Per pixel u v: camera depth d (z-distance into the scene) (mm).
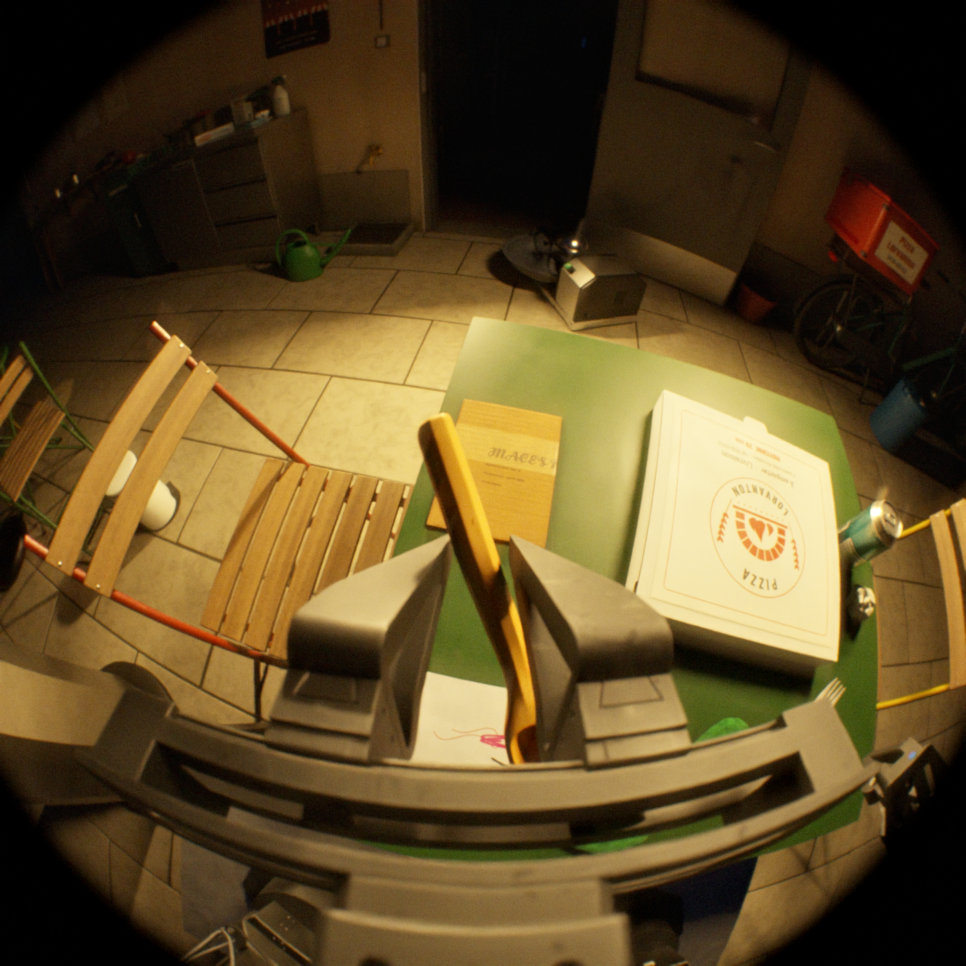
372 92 1328
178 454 1318
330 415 1405
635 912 302
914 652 899
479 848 62
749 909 524
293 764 52
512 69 4846
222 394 609
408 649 107
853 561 370
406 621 85
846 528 384
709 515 398
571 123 4762
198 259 1989
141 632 980
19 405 1541
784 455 444
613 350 577
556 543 425
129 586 1051
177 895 519
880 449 1445
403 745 85
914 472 1386
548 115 5139
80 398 1509
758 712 325
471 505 124
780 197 1288
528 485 454
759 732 55
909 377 1691
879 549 325
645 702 62
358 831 59
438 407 1427
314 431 1369
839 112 639
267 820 384
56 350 1804
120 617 993
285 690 64
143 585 1059
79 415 1447
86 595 1010
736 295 1928
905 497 1296
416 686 98
